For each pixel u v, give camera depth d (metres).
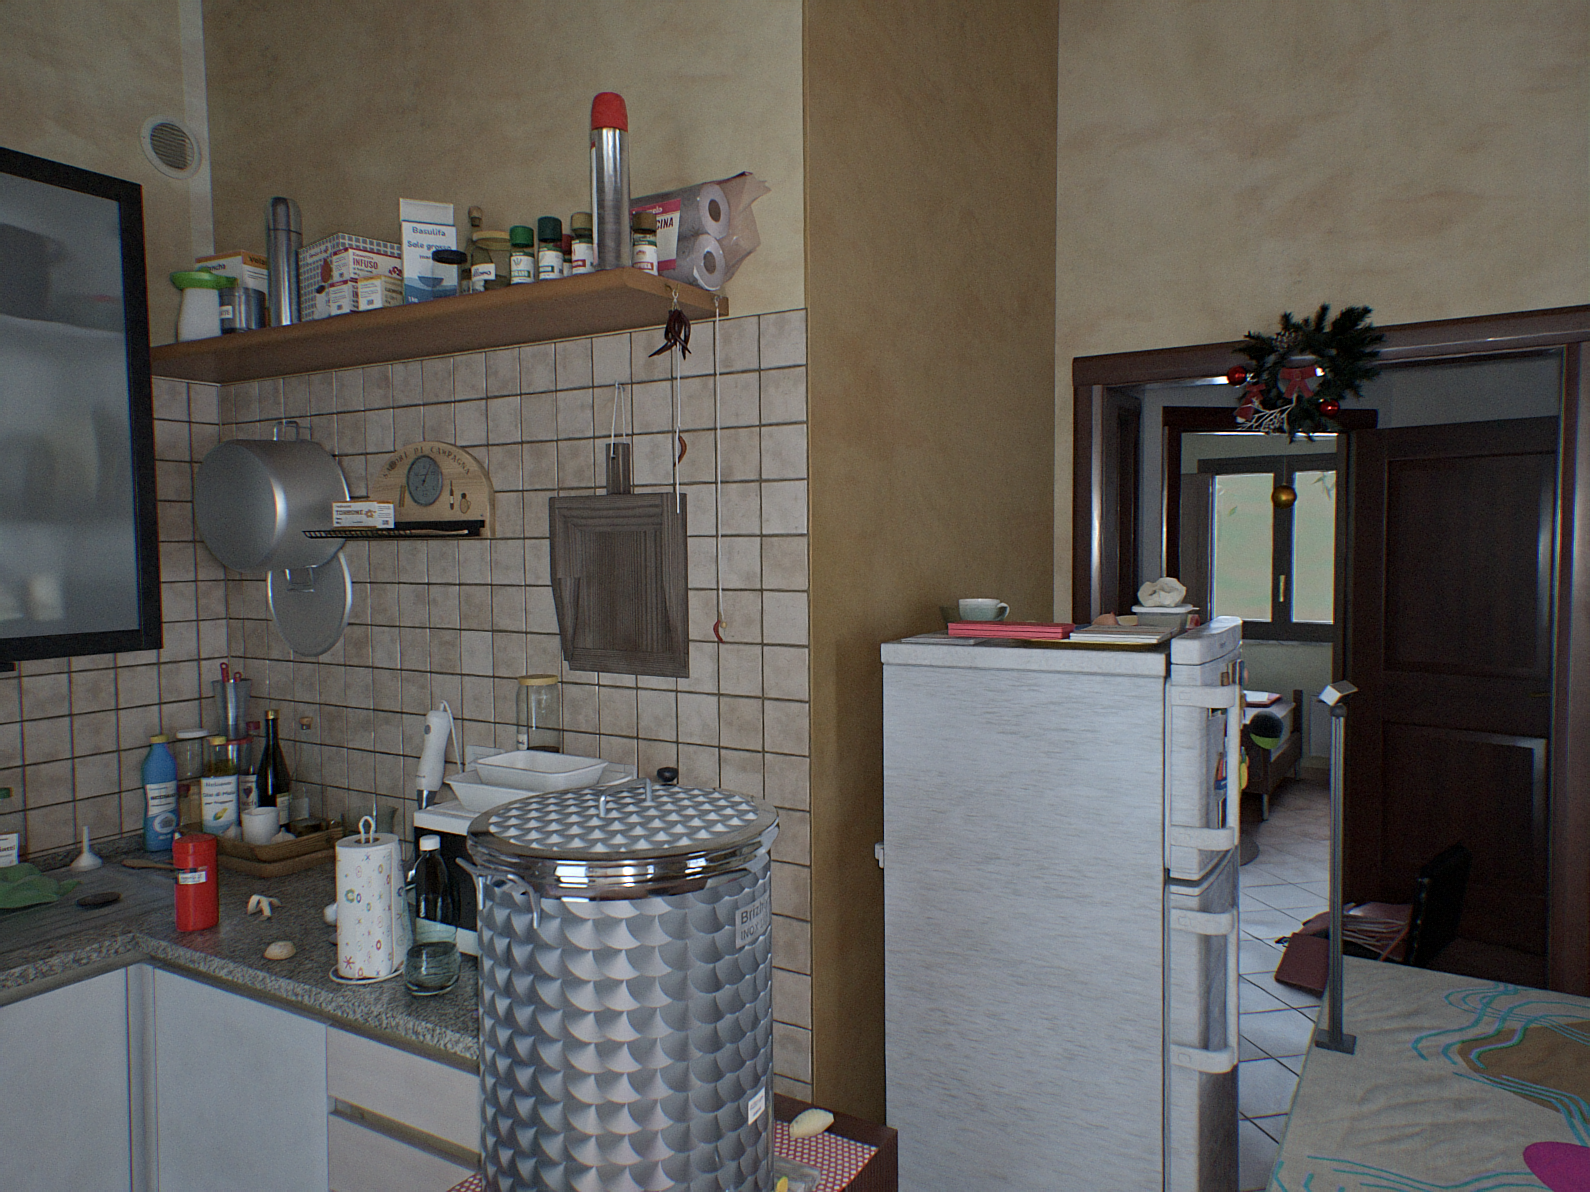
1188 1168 1.883
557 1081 1.271
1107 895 1.921
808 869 2.110
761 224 2.102
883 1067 2.376
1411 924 3.965
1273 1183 1.570
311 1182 2.004
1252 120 2.914
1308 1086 1.843
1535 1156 1.645
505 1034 1.307
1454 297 2.700
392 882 1.988
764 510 2.121
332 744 2.846
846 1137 1.637
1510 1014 2.122
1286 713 7.305
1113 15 3.085
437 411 2.583
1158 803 1.873
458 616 2.583
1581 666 2.593
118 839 2.814
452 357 2.551
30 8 2.648
